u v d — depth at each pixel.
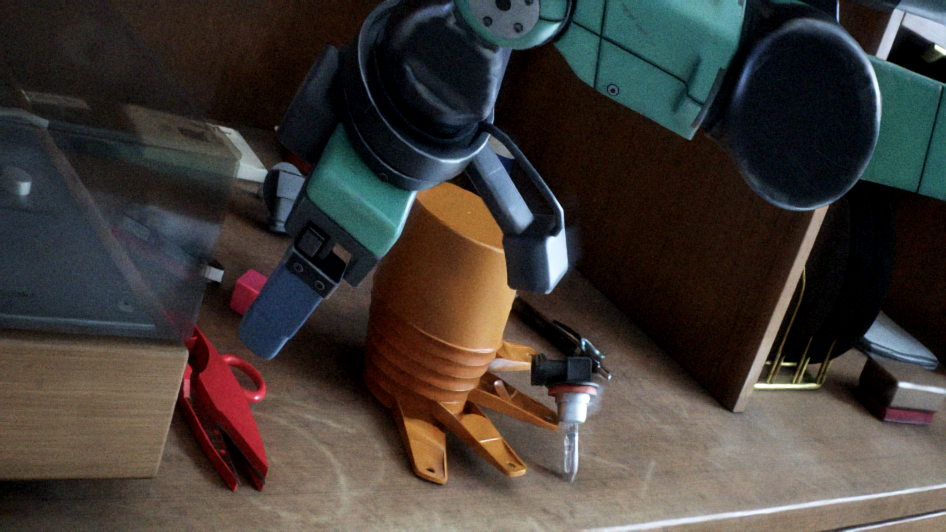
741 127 0.371
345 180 0.425
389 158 0.421
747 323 0.909
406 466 0.630
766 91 0.367
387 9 0.444
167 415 0.474
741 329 0.913
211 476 0.541
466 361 0.662
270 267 0.762
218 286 0.706
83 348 0.436
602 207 1.023
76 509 0.476
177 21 0.891
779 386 1.007
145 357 0.455
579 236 1.040
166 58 0.897
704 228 0.944
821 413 1.013
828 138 0.369
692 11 0.368
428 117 0.413
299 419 0.621
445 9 0.390
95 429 0.454
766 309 0.897
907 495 0.950
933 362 1.319
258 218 0.820
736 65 0.373
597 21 0.376
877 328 1.314
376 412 0.665
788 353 0.985
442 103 0.409
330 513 0.561
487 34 0.386
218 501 0.528
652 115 0.393
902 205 1.423
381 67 0.455
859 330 1.032
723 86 0.375
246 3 0.922
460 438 0.663
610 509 0.692
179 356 0.466
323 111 0.441
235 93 0.949
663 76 0.382
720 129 0.382
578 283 1.011
